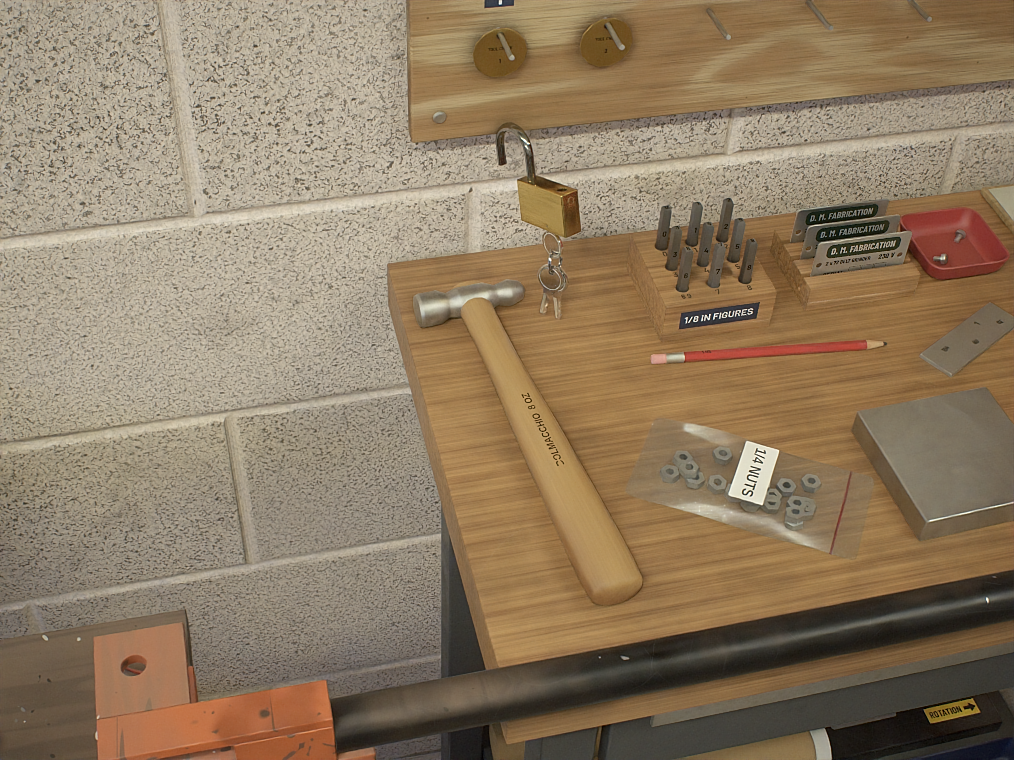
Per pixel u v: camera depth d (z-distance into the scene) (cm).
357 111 94.5
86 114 89.6
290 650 136.6
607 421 92.2
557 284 97.4
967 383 96.1
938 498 85.6
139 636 69.9
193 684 72.6
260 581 127.8
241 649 134.6
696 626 80.4
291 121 93.8
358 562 129.4
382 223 101.9
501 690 69.9
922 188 112.7
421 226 103.0
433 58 91.2
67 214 94.6
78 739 71.3
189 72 89.3
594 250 105.3
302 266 102.9
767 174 107.6
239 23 87.7
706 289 97.2
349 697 69.4
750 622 73.7
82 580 121.7
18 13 83.5
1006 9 99.7
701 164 105.5
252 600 129.6
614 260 104.5
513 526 85.4
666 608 81.3
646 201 106.5
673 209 107.8
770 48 97.2
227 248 100.0
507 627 79.9
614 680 71.0
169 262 99.6
